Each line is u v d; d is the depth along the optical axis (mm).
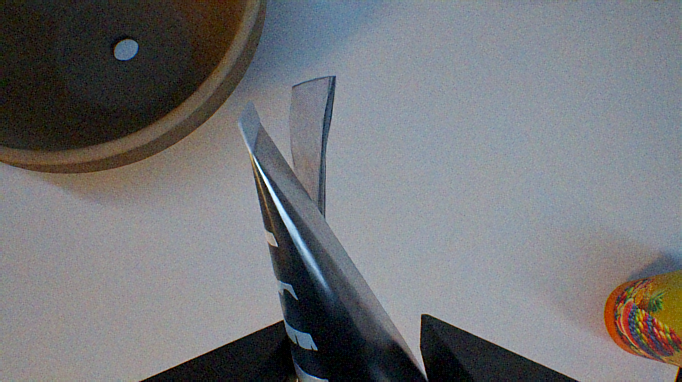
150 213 503
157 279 491
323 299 103
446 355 114
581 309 494
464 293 494
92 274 490
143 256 495
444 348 116
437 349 122
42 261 492
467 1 554
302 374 111
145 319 483
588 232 508
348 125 525
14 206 501
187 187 509
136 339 480
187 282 491
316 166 163
